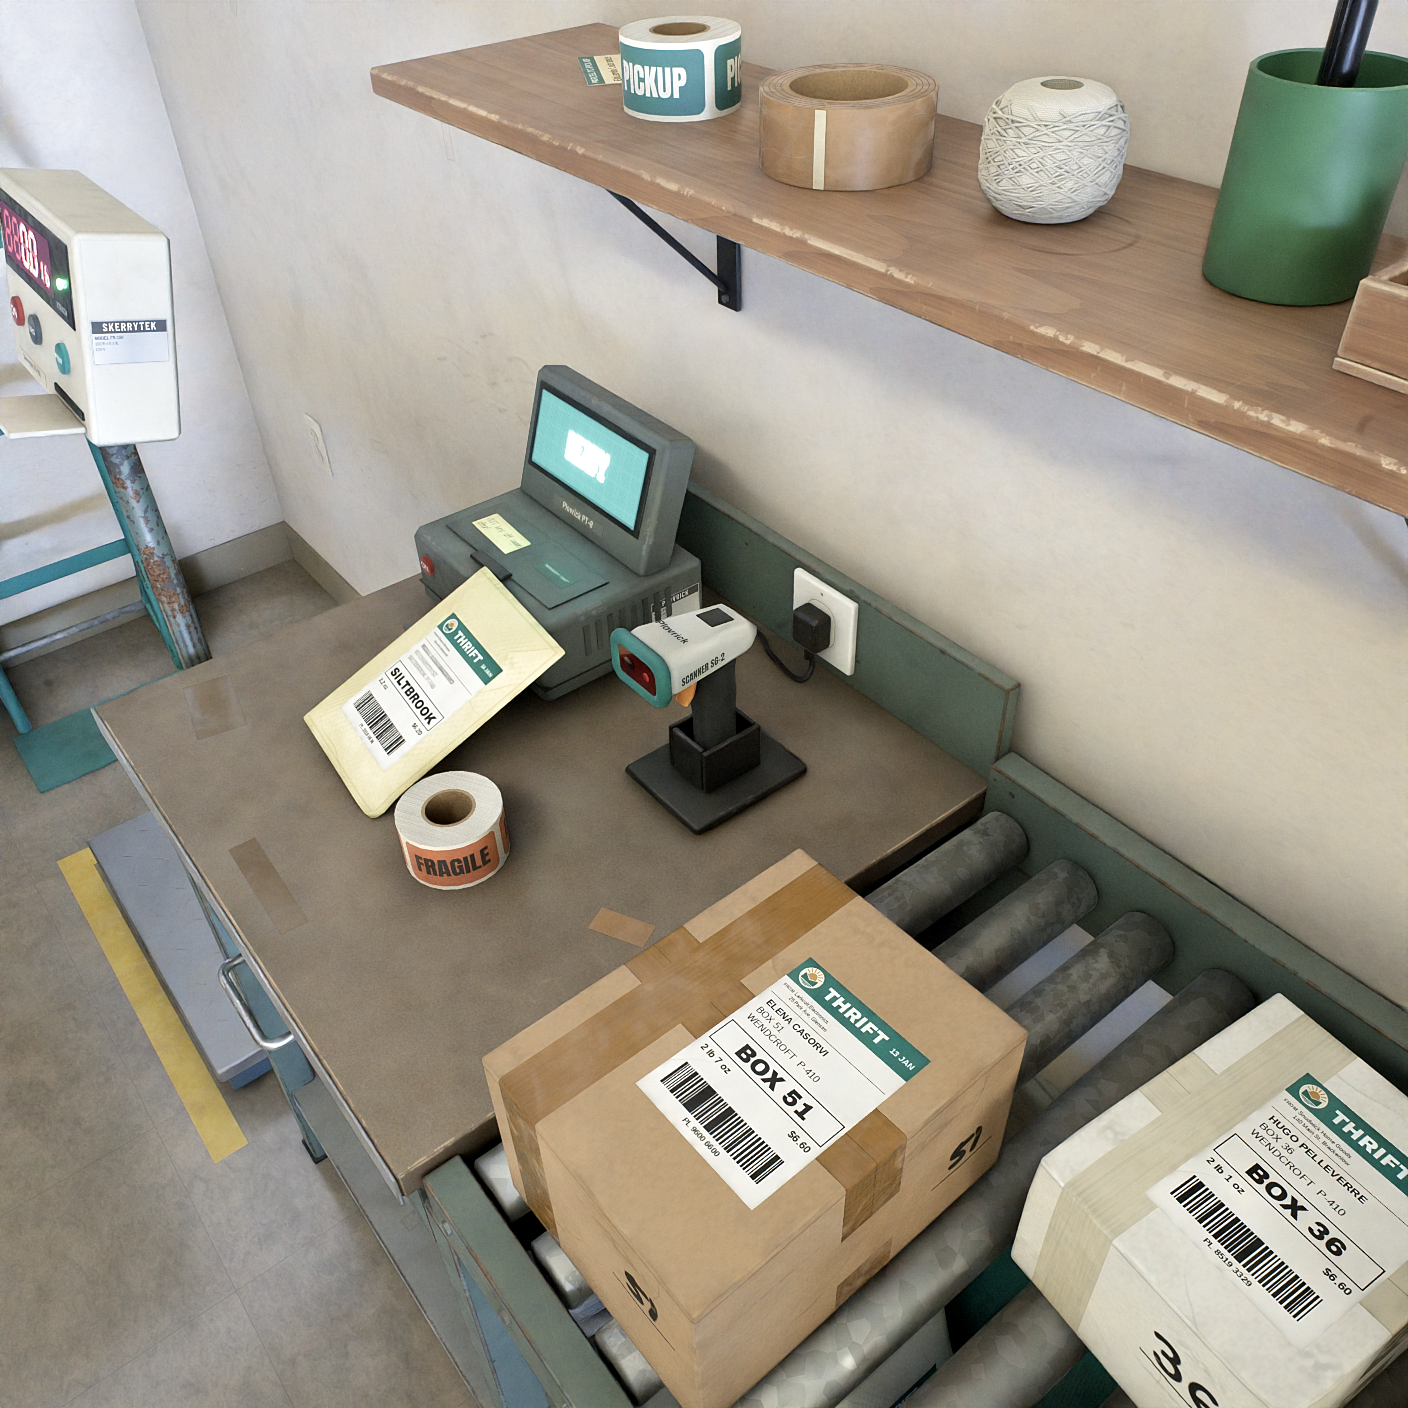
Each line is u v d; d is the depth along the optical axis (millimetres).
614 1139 686
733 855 1049
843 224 727
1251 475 826
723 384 1261
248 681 1252
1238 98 728
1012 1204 809
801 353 1142
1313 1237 663
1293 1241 661
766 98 771
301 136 1850
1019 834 1066
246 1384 1512
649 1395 745
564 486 1270
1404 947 889
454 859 1006
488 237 1523
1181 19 735
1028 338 617
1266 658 878
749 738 1082
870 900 1009
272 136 1940
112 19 2176
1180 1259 655
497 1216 822
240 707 1220
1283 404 538
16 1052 1891
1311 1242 661
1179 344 588
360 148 1705
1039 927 991
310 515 2684
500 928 995
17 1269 1631
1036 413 950
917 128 763
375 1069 898
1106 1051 1224
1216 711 934
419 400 1920
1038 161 679
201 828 1093
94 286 967
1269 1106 723
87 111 2222
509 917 1004
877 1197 699
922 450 1069
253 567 2883
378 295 1873
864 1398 1122
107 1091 1834
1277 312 613
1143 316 614
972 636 1120
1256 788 935
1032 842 1073
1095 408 904
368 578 2539
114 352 1000
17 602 2585
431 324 1765
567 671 1188
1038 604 1036
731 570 1300
